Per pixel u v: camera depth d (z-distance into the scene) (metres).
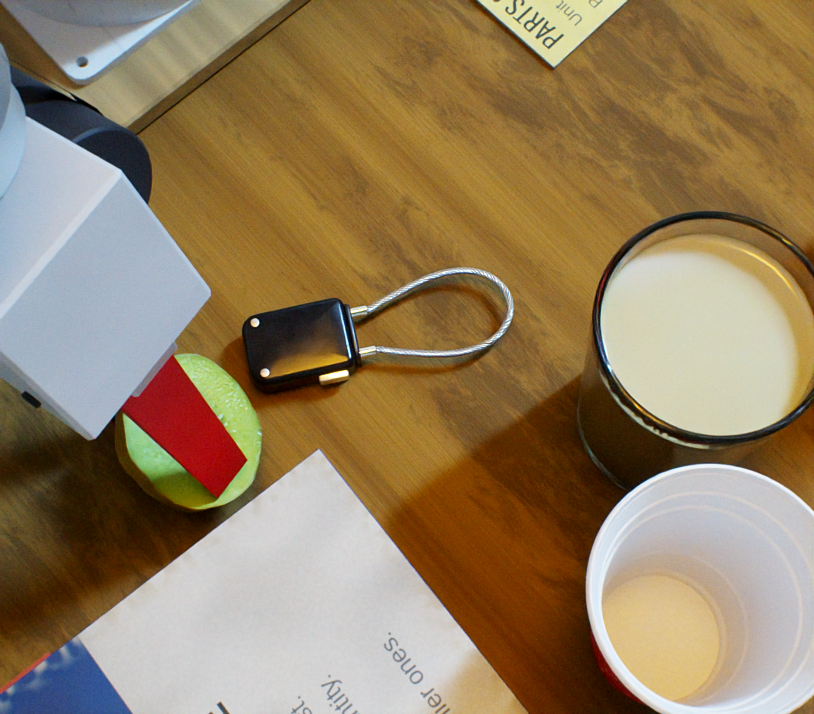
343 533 0.502
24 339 0.358
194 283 0.402
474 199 0.585
